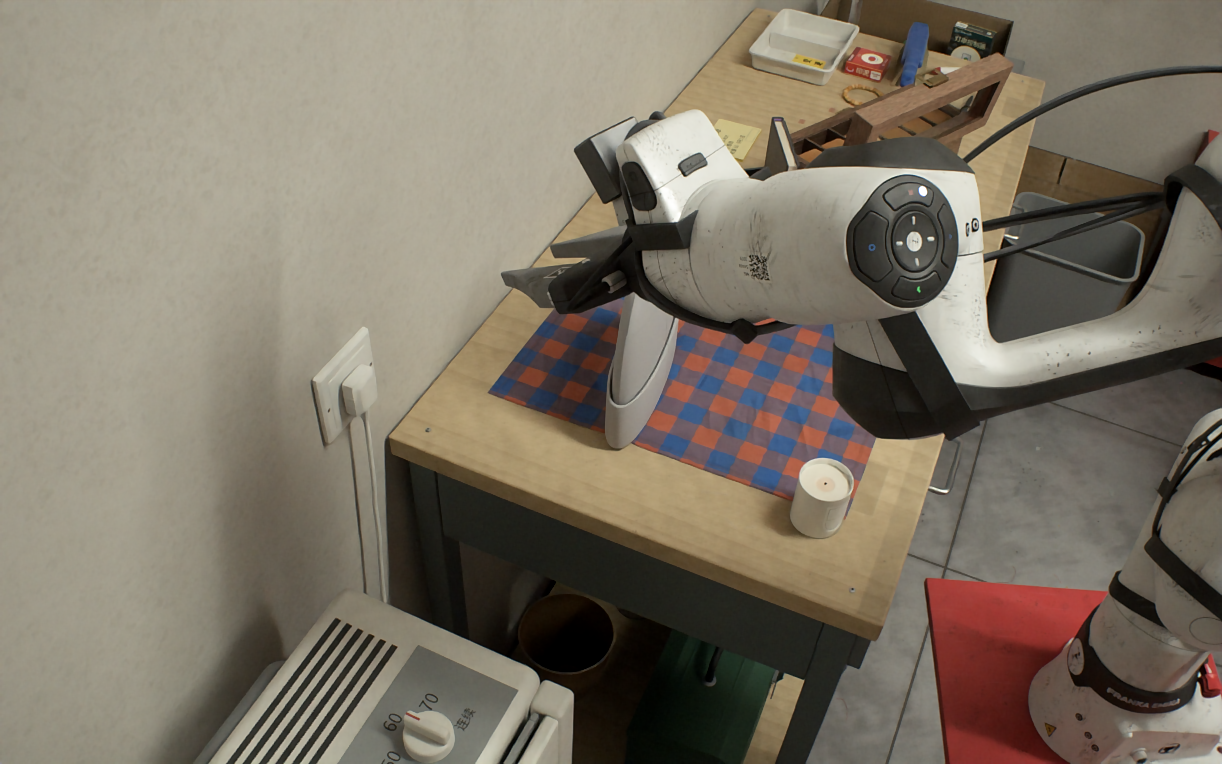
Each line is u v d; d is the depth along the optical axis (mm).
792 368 1251
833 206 535
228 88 743
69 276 661
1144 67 2324
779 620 1082
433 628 937
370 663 905
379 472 1173
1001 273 2392
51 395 678
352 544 1167
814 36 1890
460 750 850
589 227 1439
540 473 1122
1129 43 2306
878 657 1959
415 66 967
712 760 1489
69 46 599
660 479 1122
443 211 1114
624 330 1057
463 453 1138
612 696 1709
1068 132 2506
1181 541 818
